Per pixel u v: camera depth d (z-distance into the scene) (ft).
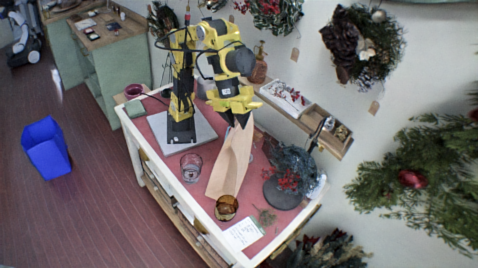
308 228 3.583
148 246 4.468
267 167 3.093
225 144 2.213
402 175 1.494
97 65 5.474
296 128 3.165
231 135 2.221
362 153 2.252
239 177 2.458
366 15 1.513
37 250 4.016
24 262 3.764
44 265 3.782
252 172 3.045
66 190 5.390
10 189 5.154
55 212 4.878
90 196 5.323
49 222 4.640
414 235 1.958
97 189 5.484
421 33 1.382
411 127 1.641
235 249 2.278
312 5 2.162
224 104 2.093
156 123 3.662
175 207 4.374
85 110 7.641
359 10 1.514
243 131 2.274
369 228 2.365
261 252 2.217
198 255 4.320
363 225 2.439
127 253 4.313
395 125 1.763
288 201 2.638
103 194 5.390
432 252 1.913
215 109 2.283
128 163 6.101
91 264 4.007
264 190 2.796
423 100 1.508
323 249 2.539
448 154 1.342
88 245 4.356
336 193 2.811
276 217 2.535
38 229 4.434
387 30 1.382
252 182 2.931
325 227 3.172
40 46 11.545
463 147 1.320
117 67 5.859
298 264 2.847
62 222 4.702
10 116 7.438
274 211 2.599
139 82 6.562
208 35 1.873
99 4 7.361
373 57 1.601
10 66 9.981
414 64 1.473
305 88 2.775
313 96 2.709
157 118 3.743
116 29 5.327
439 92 1.426
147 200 5.318
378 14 1.343
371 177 1.799
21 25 9.350
